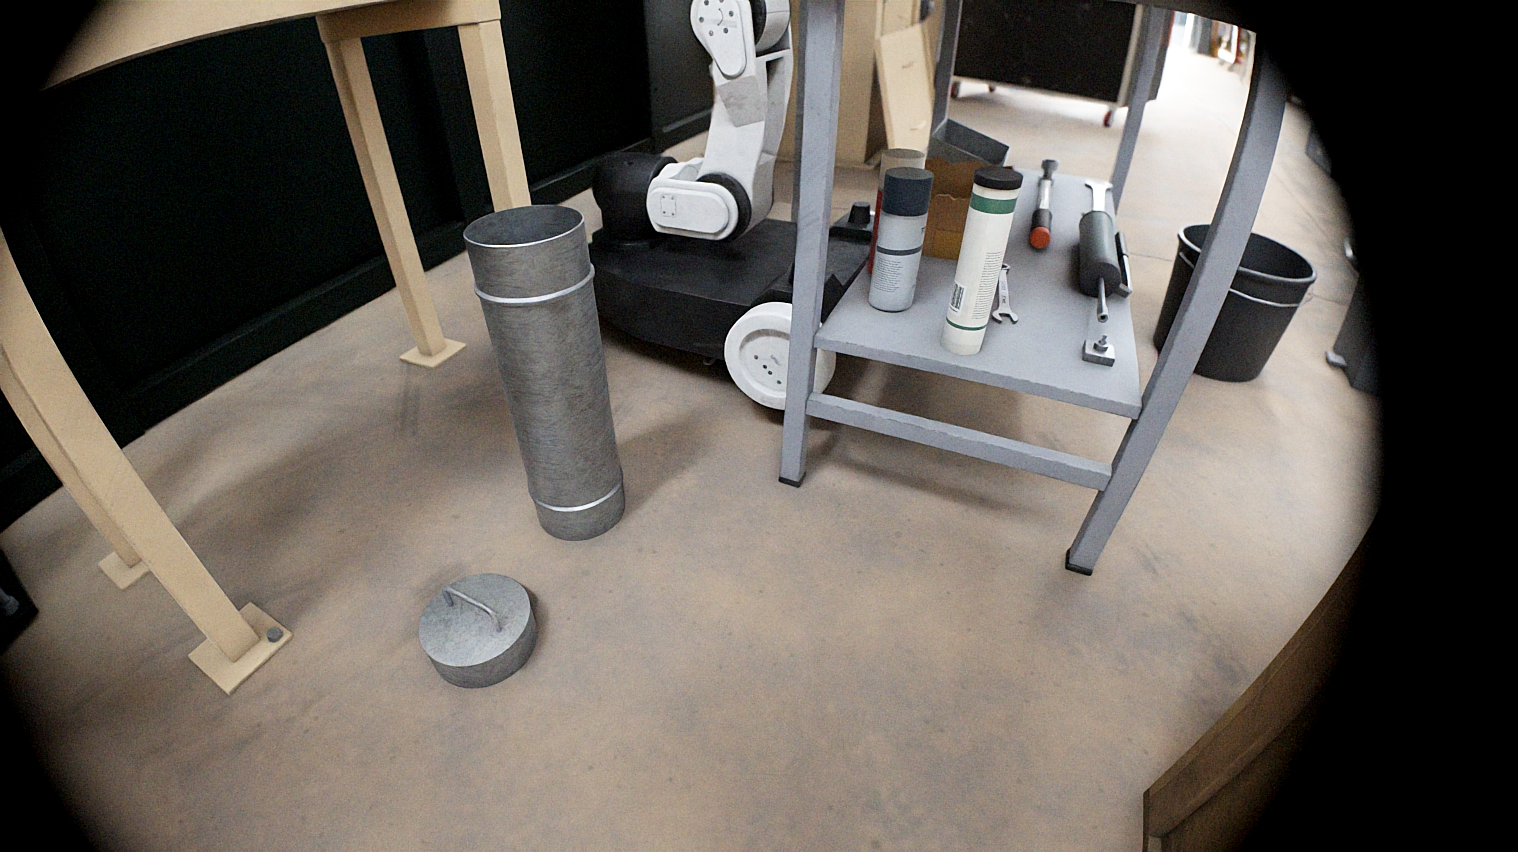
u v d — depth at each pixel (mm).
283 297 1636
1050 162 1376
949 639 821
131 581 968
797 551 963
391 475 1170
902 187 825
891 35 2334
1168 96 4254
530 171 2350
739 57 1014
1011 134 3090
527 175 2342
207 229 1408
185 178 1327
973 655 799
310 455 1236
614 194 1333
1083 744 687
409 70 1771
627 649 844
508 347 795
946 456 1118
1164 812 564
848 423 948
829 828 645
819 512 1027
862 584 905
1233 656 746
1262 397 1196
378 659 849
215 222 1420
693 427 1233
